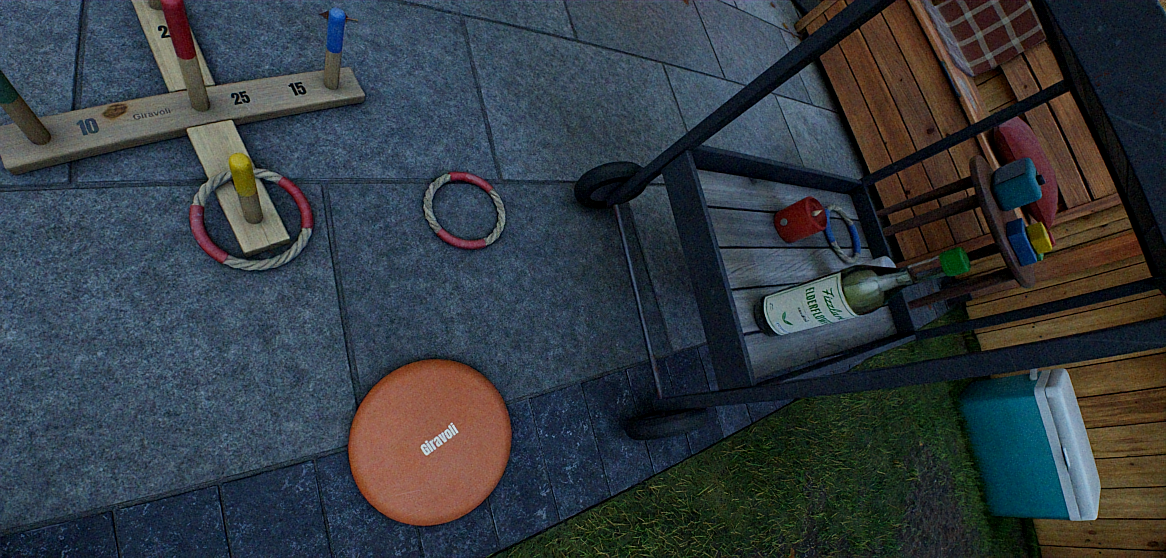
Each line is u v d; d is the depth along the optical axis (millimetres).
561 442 726
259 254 572
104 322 461
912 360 1542
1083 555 1613
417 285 676
